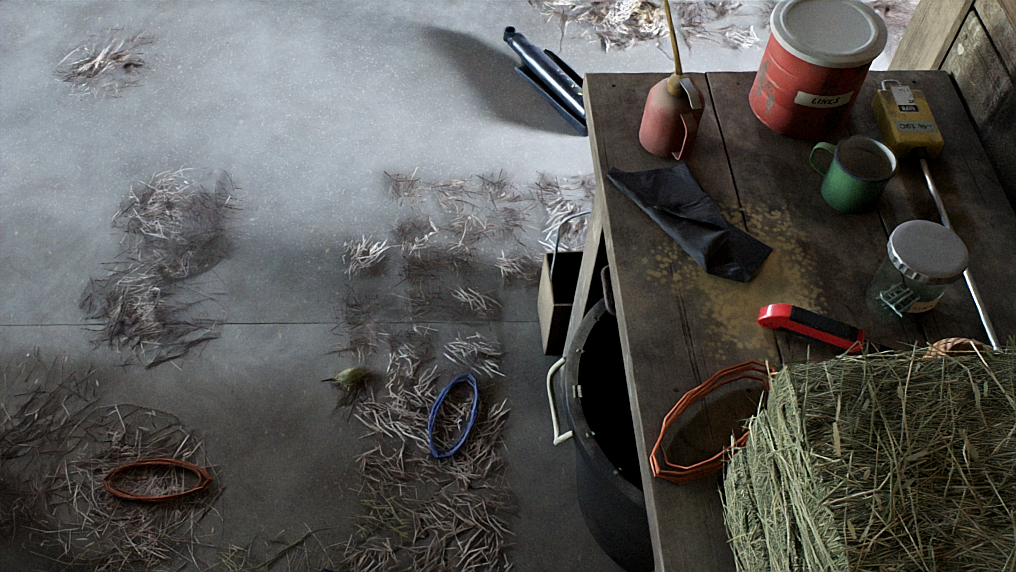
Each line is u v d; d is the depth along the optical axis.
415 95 2.953
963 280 1.455
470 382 2.350
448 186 2.732
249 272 2.560
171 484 2.205
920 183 1.569
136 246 2.611
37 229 2.645
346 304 2.494
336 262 2.580
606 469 1.764
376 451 2.257
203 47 3.081
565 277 2.420
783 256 1.481
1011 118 1.555
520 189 2.731
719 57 3.055
